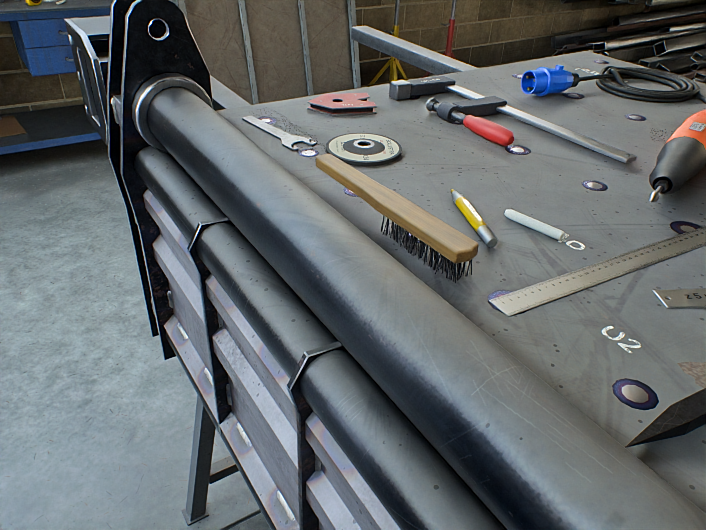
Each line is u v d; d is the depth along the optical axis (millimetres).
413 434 527
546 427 401
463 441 427
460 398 438
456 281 643
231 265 742
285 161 889
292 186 689
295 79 3931
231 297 734
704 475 446
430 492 476
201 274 843
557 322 590
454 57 4920
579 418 412
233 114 1047
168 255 1073
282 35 3796
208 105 948
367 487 566
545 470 383
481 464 414
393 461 503
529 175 878
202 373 1097
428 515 466
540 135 1015
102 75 1104
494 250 699
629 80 1304
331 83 4078
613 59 1449
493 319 590
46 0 3092
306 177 846
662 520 347
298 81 3946
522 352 551
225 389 981
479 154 938
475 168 892
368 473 517
